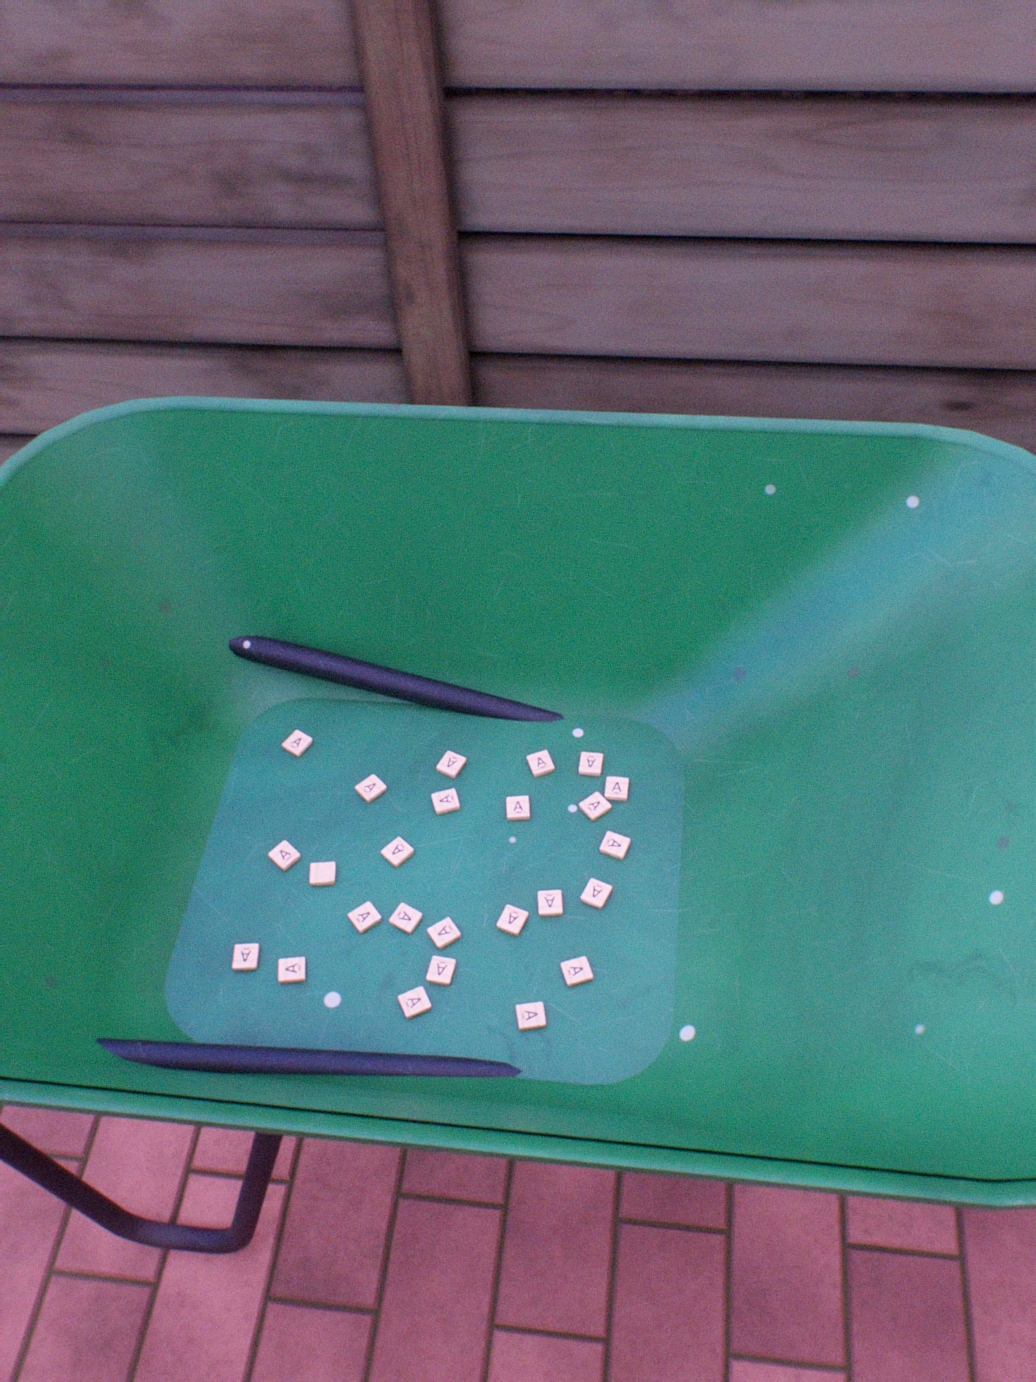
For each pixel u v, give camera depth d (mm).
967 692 964
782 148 1268
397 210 1346
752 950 982
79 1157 1282
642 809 1107
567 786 1125
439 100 1255
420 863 1086
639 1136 740
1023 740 905
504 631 1162
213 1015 1011
